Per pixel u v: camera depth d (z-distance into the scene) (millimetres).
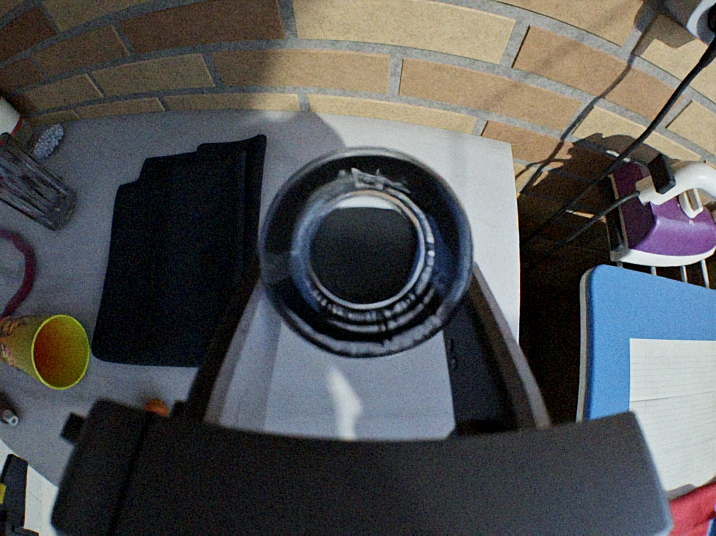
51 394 252
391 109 352
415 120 362
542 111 299
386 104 345
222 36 271
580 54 215
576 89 257
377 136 360
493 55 251
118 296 282
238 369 58
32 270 298
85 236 321
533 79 265
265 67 311
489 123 338
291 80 328
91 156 368
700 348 253
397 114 358
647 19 152
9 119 317
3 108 297
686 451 211
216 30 263
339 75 314
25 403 244
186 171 329
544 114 302
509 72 267
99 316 270
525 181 428
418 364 273
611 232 302
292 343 280
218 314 278
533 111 303
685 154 263
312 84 332
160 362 256
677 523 172
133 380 265
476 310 75
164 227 299
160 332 259
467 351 74
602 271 292
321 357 276
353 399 263
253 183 324
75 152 375
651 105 229
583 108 276
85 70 302
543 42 219
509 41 233
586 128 298
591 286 288
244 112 379
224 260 296
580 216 470
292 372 272
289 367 273
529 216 515
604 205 318
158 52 289
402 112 353
